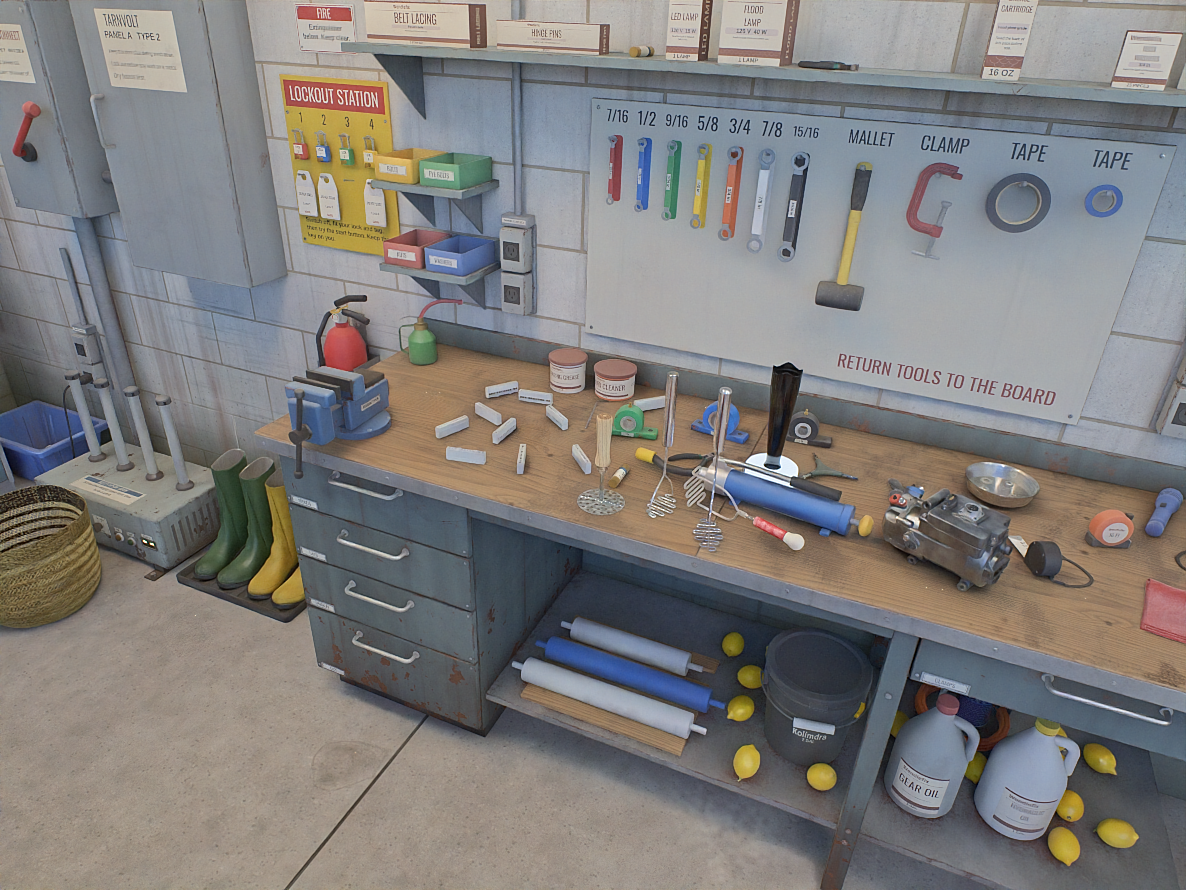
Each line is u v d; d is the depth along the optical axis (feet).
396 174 6.579
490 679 6.823
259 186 7.738
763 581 4.789
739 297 6.425
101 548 9.425
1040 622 4.460
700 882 6.039
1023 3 4.472
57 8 7.721
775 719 6.200
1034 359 5.731
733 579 4.873
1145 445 5.721
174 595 8.731
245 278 7.859
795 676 5.986
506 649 7.007
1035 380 5.790
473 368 7.335
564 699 6.704
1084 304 5.449
